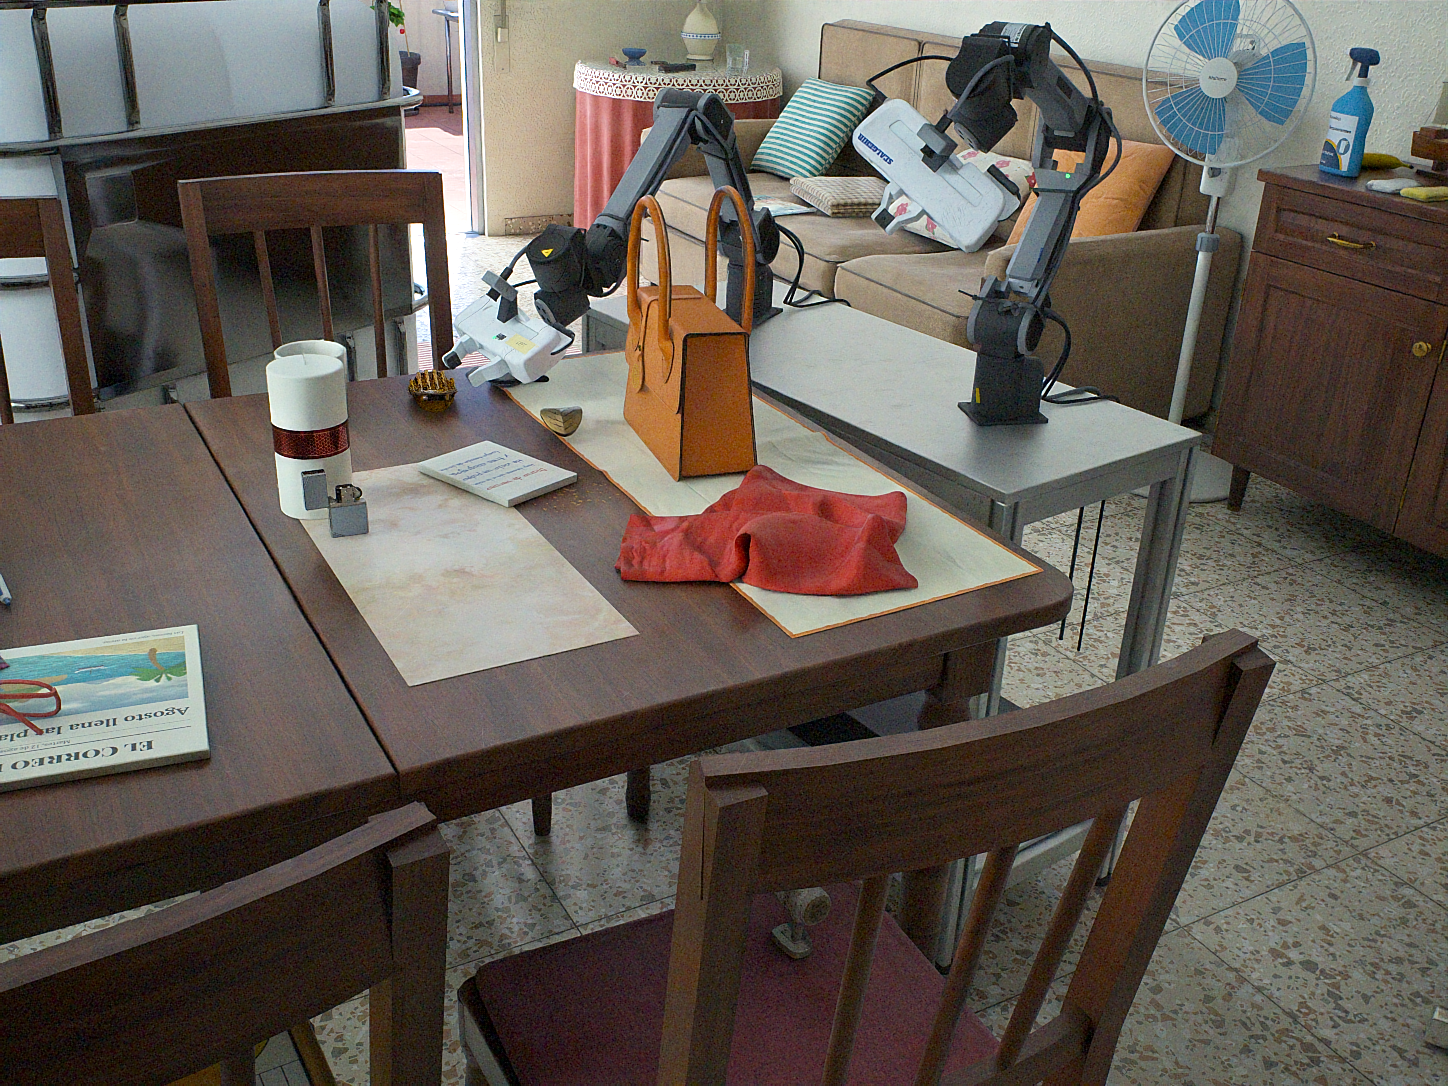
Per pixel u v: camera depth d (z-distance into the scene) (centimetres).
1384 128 340.1
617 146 533.8
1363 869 221.0
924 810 76.2
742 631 126.1
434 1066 74.7
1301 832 229.3
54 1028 57.9
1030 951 200.7
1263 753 250.4
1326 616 300.3
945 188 159.3
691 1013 79.8
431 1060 74.3
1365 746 253.8
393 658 119.1
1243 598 306.6
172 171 240.8
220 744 106.6
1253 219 378.6
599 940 131.3
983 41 153.1
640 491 154.1
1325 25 349.1
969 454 173.9
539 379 186.0
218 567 133.6
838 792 73.8
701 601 131.1
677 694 115.8
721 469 157.7
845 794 74.0
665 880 211.9
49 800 99.4
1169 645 285.7
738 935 77.1
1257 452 333.7
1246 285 327.8
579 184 558.5
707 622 127.3
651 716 114.2
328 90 265.9
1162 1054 183.7
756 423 175.2
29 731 105.6
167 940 59.4
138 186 236.2
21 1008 56.7
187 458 157.9
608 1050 118.4
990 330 180.6
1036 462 172.3
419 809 67.9
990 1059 99.7
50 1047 58.1
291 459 141.2
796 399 190.6
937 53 451.6
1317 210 307.4
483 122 570.0
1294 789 240.5
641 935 131.4
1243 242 382.9
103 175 230.3
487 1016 126.2
